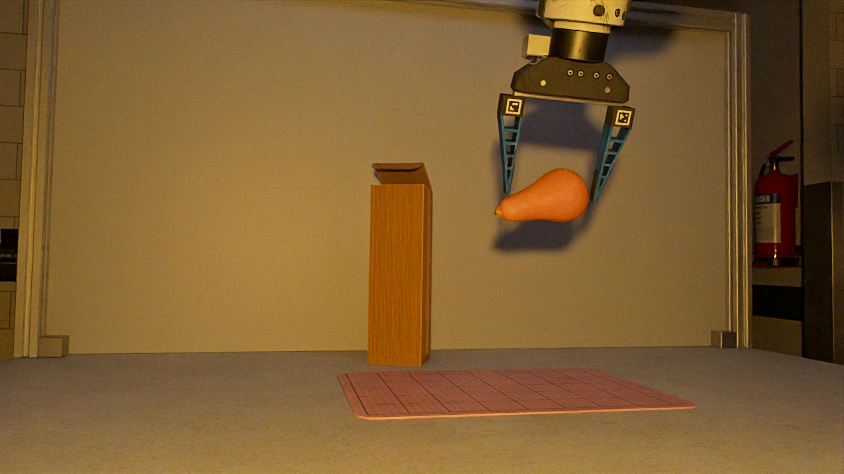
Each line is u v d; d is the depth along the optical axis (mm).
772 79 2795
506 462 579
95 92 1202
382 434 666
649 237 1429
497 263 1353
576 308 1386
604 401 834
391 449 614
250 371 1026
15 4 1724
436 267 1325
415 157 1325
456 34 1354
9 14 1720
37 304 1131
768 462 592
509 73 1376
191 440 633
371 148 1307
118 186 1204
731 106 1469
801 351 2598
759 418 764
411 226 1113
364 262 1294
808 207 2290
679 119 1457
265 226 1257
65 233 1182
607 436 673
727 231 1460
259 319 1247
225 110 1250
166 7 1235
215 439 638
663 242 1436
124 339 1195
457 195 1341
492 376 1004
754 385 977
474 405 798
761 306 2794
